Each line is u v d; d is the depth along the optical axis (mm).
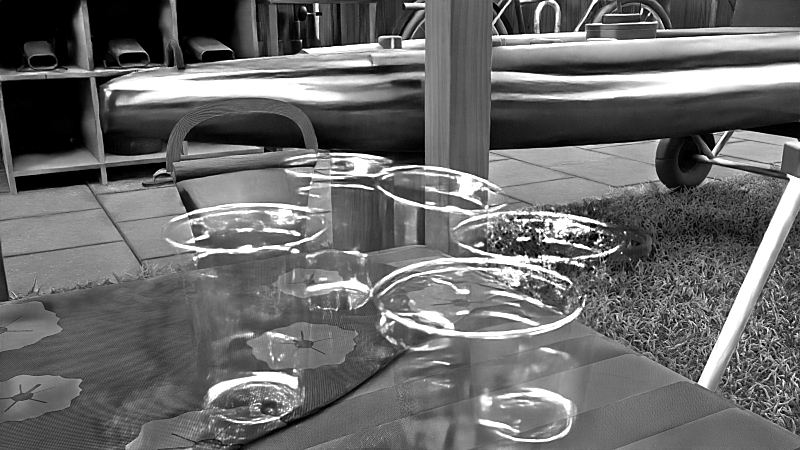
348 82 1361
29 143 2967
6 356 562
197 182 1236
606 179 2787
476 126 1257
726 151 3294
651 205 2425
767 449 440
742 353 1388
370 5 3141
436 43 1232
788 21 2206
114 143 2871
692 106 1592
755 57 1685
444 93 1232
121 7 3221
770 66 1708
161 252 2000
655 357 1365
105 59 2967
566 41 2184
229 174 1258
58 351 569
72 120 3237
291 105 1296
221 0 3172
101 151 2725
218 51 3023
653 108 1546
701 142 2427
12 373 536
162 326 612
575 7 4383
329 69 1376
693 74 1592
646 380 521
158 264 1908
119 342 584
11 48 3066
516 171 2933
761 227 2171
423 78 1390
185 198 1239
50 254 1992
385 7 3824
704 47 1610
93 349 572
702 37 1635
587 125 1504
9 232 2188
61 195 2615
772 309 1576
